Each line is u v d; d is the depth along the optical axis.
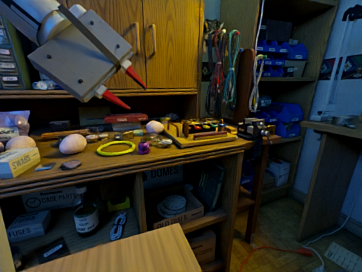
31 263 0.520
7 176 0.394
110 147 0.585
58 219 0.679
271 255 0.928
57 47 0.272
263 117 1.104
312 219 0.986
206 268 0.788
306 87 1.177
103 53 0.295
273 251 0.949
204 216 0.721
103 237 0.596
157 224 0.632
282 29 0.983
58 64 0.269
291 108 1.268
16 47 0.606
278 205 1.302
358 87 0.979
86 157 0.505
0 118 0.533
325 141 0.819
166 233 0.363
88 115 0.911
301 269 0.865
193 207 0.767
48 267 0.301
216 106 0.880
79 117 0.902
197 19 0.763
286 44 1.002
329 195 0.983
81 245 0.568
